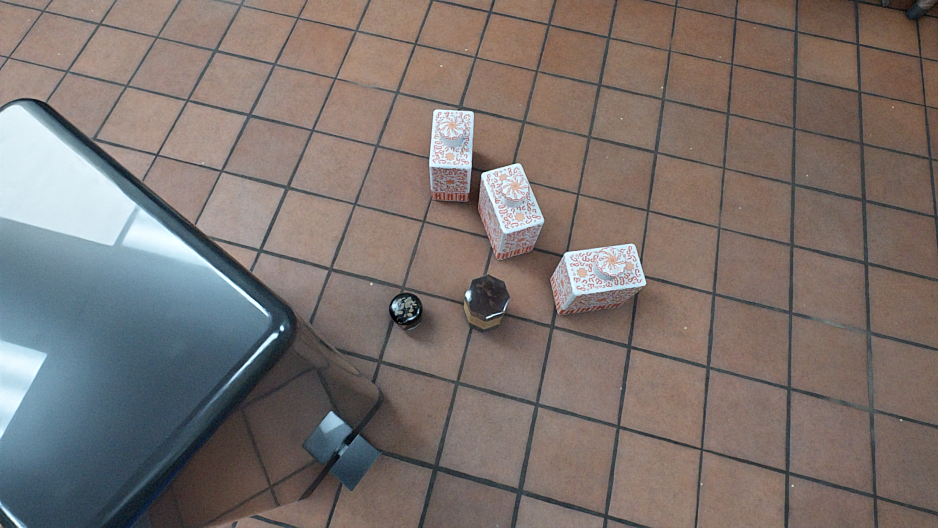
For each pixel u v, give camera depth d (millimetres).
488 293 941
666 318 1058
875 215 1156
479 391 996
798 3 1389
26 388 390
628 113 1244
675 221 1140
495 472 944
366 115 1226
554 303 1065
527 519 916
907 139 1234
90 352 400
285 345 416
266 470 589
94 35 1299
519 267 1092
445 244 1108
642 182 1175
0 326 406
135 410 385
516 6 1364
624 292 953
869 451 970
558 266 1001
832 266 1108
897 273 1105
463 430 969
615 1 1378
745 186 1176
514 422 976
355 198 1144
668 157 1201
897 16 1379
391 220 1126
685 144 1215
